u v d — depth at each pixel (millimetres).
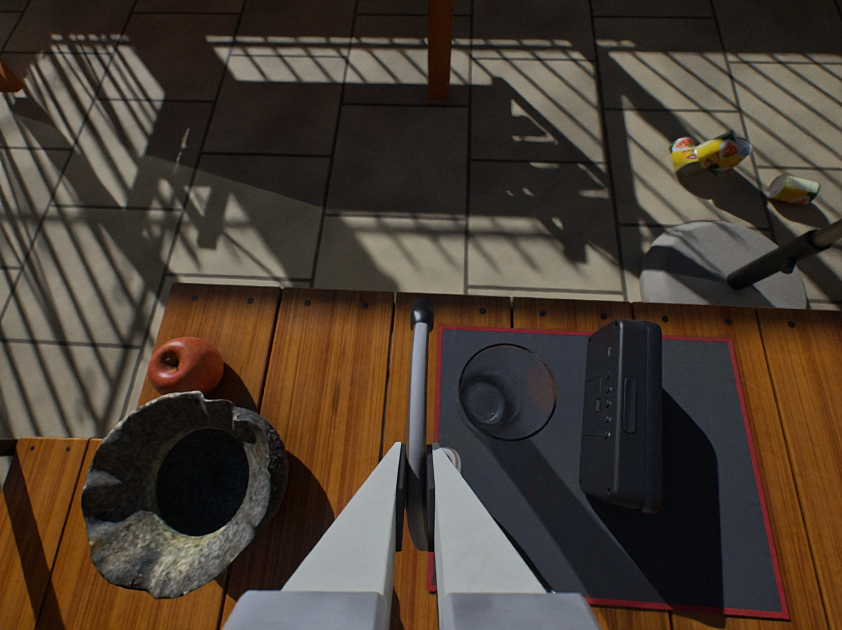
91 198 1352
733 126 1369
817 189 1192
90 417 1107
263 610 64
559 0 1602
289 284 1223
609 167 1329
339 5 1632
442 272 1221
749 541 342
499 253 1236
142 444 307
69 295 1234
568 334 407
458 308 423
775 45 1487
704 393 383
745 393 385
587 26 1549
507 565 81
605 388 332
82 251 1284
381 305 427
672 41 1509
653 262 1152
